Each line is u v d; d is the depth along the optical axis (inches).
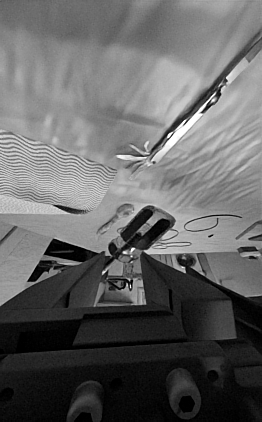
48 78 4.58
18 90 4.89
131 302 113.15
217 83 4.63
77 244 27.01
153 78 4.54
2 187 9.66
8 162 7.92
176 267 108.96
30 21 3.57
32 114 5.60
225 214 13.75
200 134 6.26
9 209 12.90
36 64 4.28
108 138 6.51
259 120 5.67
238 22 3.53
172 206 12.43
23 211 13.09
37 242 24.31
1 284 18.12
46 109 5.43
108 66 4.30
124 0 3.28
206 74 4.43
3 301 17.99
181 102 5.14
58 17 3.51
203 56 4.08
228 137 6.36
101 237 22.15
